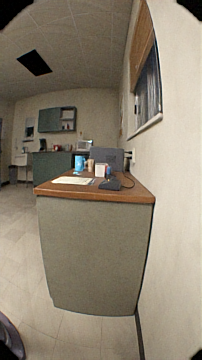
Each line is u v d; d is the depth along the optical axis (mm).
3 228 1716
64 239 764
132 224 740
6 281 882
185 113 384
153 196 711
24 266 1180
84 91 4219
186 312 264
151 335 464
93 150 1582
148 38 722
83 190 749
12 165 4540
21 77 2700
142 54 965
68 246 769
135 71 1384
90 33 1713
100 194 713
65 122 4363
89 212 737
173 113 483
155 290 566
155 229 687
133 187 887
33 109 4316
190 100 337
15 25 756
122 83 2816
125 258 769
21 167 4614
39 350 432
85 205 733
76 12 1138
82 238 759
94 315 850
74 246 768
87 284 804
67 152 3888
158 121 679
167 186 564
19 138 4468
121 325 770
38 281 1063
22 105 4289
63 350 516
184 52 298
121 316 846
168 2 202
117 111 4290
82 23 1428
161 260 558
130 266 776
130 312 838
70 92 4229
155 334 425
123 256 768
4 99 3447
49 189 721
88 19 1344
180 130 434
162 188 624
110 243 758
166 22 342
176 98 439
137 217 734
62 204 736
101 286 803
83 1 908
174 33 316
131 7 1010
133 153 1345
